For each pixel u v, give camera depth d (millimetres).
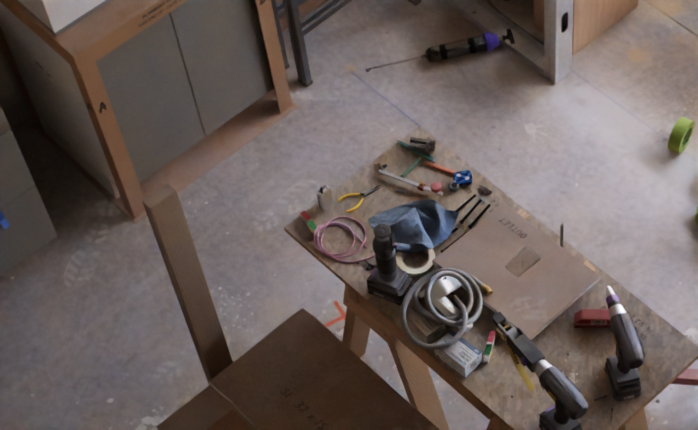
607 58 6012
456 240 4535
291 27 5727
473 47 5996
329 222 4586
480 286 4394
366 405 4606
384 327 4662
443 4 6195
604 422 4199
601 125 5830
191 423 4609
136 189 5555
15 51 5453
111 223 5649
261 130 5862
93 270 5537
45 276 5529
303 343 4732
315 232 4552
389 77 5993
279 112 5908
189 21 5248
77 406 5231
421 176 4679
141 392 5254
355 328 4964
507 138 5809
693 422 5126
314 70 6024
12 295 5488
